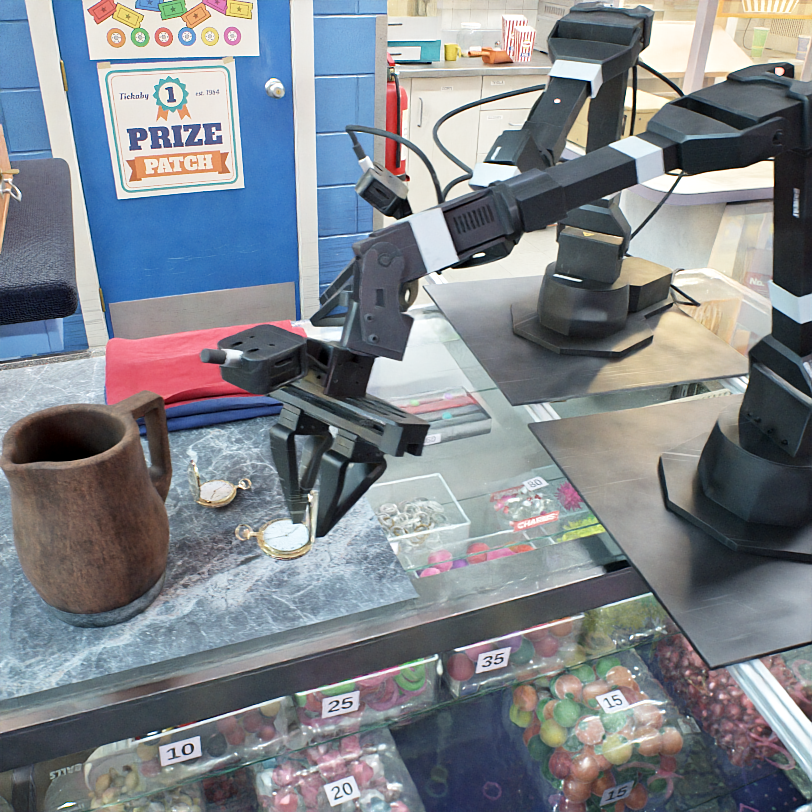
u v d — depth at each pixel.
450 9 4.253
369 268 0.552
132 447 0.644
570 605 0.783
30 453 0.669
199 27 2.606
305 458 0.627
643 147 0.586
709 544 0.777
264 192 2.973
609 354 1.106
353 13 2.757
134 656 0.670
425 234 0.558
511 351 1.112
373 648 0.708
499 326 1.179
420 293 3.702
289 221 3.066
